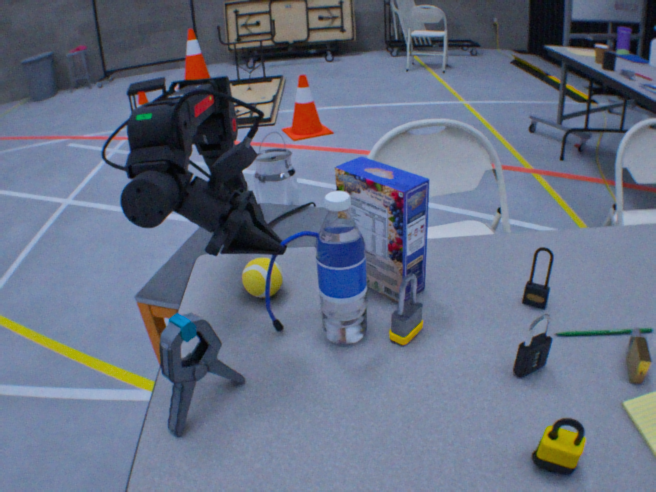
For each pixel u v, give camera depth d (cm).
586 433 54.2
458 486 50.4
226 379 66.8
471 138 145.3
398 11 617.0
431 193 145.2
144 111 57.0
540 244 91.7
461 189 146.8
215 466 54.4
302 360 69.5
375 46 700.9
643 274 80.9
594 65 251.2
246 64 632.4
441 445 55.6
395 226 72.4
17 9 617.5
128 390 161.5
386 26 685.1
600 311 73.6
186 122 59.7
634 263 84.1
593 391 59.8
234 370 63.7
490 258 88.7
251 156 59.8
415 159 144.1
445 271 86.1
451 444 55.6
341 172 76.5
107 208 289.8
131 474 52.9
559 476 49.6
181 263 109.7
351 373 66.9
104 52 675.5
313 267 89.5
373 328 74.6
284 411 61.6
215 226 62.1
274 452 56.1
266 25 642.5
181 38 676.8
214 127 81.0
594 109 357.2
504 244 92.5
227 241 62.0
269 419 60.5
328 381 65.8
